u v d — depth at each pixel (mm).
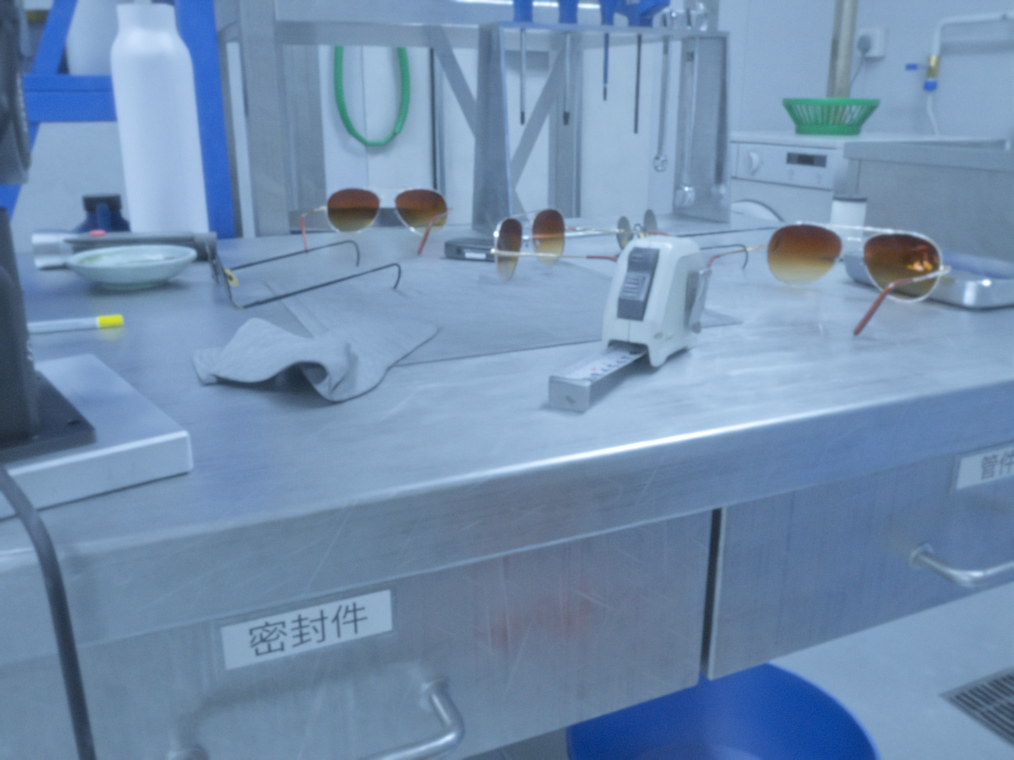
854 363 494
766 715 1034
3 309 304
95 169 2139
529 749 1048
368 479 342
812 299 652
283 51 2229
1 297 303
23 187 2085
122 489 332
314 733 383
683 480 391
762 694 1039
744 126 2823
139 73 772
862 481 487
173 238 779
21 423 317
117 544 295
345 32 1071
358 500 328
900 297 660
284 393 441
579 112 2512
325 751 388
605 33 932
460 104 1016
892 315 605
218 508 317
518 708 428
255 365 458
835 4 2837
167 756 357
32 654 292
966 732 1364
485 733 424
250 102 920
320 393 432
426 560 347
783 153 2335
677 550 443
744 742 1040
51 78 839
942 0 2533
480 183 953
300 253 756
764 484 413
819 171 2225
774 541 471
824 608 504
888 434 440
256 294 664
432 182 2432
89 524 304
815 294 669
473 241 811
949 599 553
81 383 399
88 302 638
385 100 2315
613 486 376
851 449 432
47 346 524
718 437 393
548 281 709
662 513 392
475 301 635
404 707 399
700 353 512
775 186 2385
